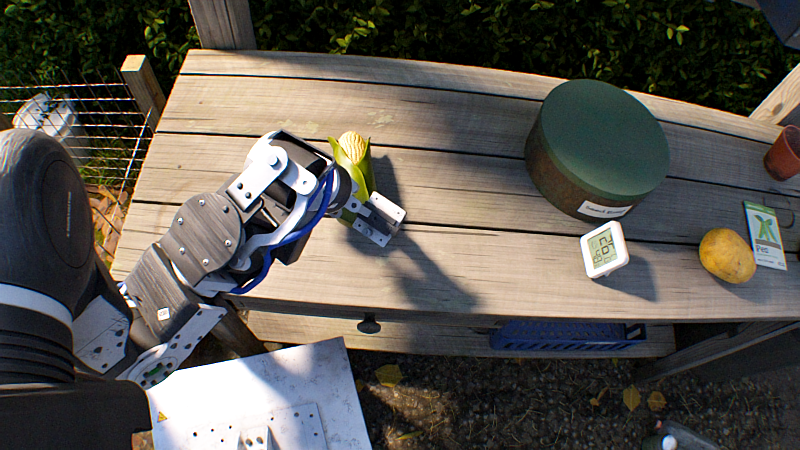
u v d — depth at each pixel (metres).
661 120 0.762
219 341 1.325
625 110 0.643
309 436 0.795
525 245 0.626
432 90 0.738
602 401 1.319
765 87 1.127
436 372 1.336
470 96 0.739
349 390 0.849
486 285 0.596
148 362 0.367
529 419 1.287
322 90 0.722
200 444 0.768
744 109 1.191
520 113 0.731
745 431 1.277
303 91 0.719
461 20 1.162
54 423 0.151
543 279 0.605
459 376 1.335
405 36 1.219
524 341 1.088
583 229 0.644
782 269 0.635
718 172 0.719
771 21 0.491
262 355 0.865
